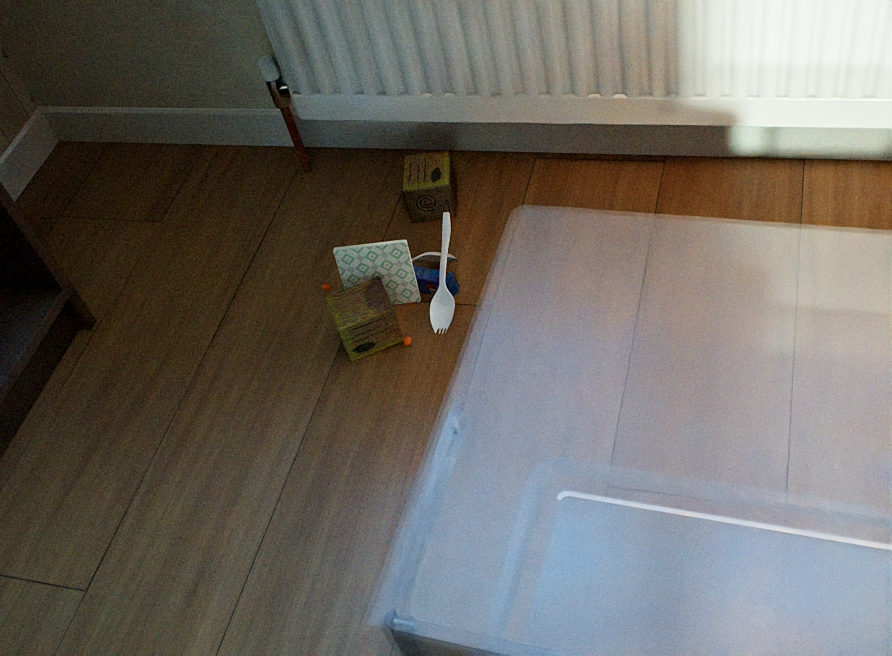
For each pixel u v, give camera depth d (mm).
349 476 1191
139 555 1175
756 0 1130
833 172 1364
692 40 1187
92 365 1393
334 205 1517
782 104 1221
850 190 1336
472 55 1284
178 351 1379
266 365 1332
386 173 1543
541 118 1334
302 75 1384
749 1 1128
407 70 1330
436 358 1284
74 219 1617
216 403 1305
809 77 1189
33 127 1708
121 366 1382
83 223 1605
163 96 1630
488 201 1457
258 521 1174
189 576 1144
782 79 1201
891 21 1103
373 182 1535
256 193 1571
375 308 1267
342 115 1421
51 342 1390
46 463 1294
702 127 1395
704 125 1275
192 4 1466
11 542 1222
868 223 1293
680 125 1285
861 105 1194
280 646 1066
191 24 1496
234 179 1605
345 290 1298
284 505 1182
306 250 1463
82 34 1568
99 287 1497
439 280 1320
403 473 1179
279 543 1149
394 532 1130
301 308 1388
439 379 1260
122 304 1463
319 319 1368
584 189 1435
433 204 1426
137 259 1522
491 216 1435
